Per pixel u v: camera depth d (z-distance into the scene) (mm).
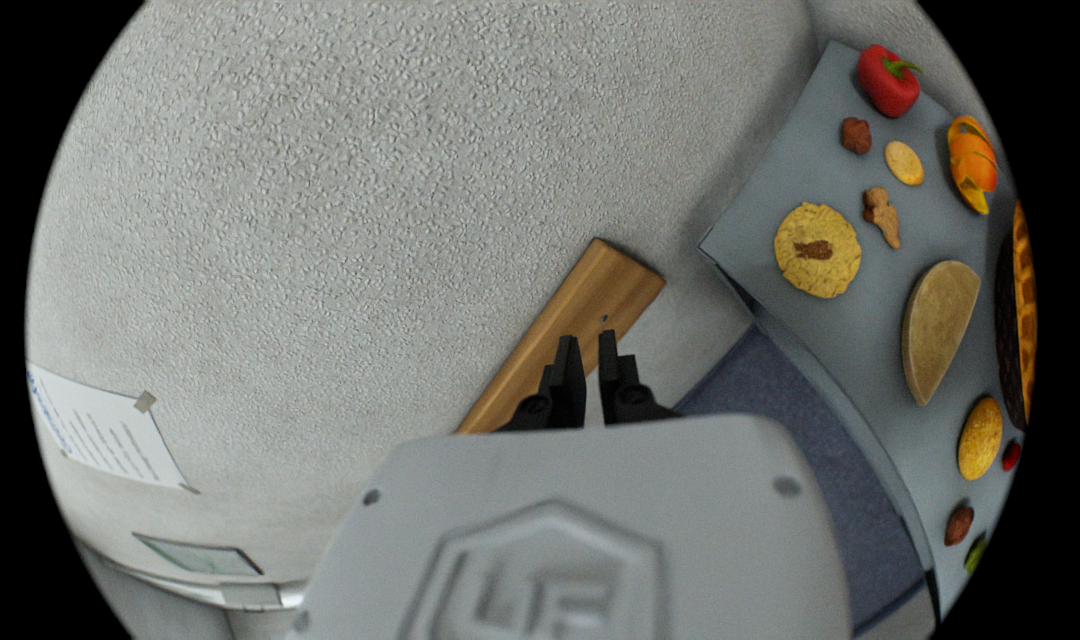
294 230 145
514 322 301
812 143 201
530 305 295
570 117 180
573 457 58
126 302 81
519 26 121
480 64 132
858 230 175
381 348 242
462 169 175
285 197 129
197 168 84
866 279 171
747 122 248
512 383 340
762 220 252
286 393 217
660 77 178
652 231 305
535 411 100
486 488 56
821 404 719
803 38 168
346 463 331
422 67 120
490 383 350
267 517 334
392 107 129
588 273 273
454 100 142
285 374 205
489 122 161
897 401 136
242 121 87
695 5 131
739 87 208
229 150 92
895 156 121
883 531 399
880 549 377
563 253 268
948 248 88
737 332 837
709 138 244
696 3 129
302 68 88
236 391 184
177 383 141
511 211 214
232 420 197
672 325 505
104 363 74
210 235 111
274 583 696
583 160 209
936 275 97
